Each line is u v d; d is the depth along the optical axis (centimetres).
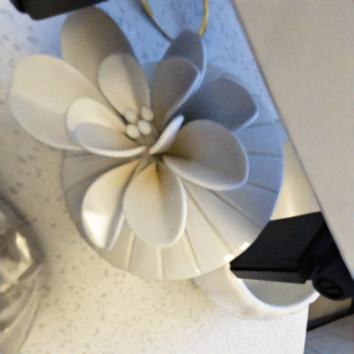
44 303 10.2
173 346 14.6
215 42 12.0
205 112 7.2
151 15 10.0
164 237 6.7
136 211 6.8
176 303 14.0
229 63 12.6
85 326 11.3
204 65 7.0
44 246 9.7
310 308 151.7
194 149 6.9
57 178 9.5
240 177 6.6
